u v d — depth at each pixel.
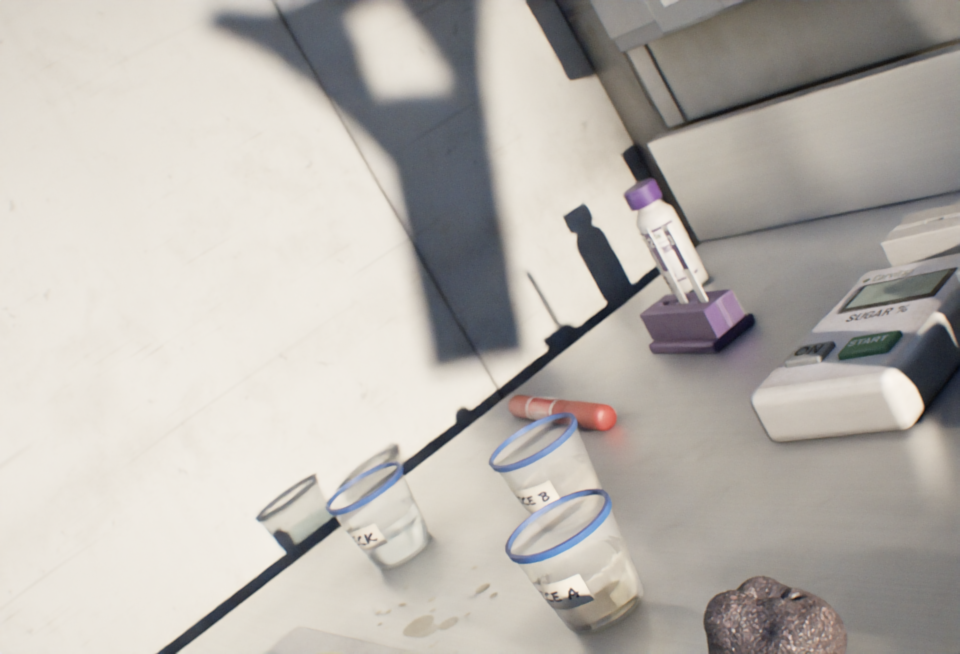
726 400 0.791
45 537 0.911
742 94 1.062
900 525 0.553
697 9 0.933
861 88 0.923
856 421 0.643
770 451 0.693
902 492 0.577
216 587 0.974
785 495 0.638
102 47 0.958
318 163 1.042
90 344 0.939
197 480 0.973
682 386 0.854
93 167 0.949
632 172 1.201
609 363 0.979
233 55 1.011
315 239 1.036
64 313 0.931
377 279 1.061
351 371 1.044
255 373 1.003
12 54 0.922
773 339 0.842
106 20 0.961
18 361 0.911
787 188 1.037
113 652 0.929
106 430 0.941
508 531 0.785
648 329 0.942
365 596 0.809
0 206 0.912
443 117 1.104
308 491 1.018
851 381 0.637
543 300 1.141
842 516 0.588
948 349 0.649
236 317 0.998
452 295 1.096
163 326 0.968
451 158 1.105
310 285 1.031
